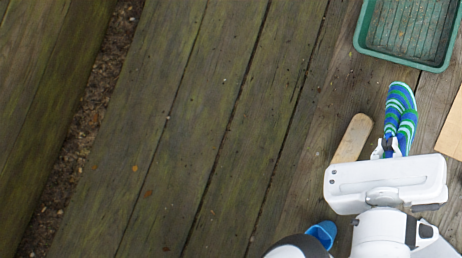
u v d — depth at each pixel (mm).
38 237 1970
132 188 1977
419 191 753
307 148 1189
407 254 705
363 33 1177
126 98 1995
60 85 1879
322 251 627
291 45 2006
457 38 1203
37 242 1969
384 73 1199
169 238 1965
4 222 1864
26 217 1946
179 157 1981
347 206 767
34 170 1901
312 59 2003
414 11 1203
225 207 1971
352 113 1193
